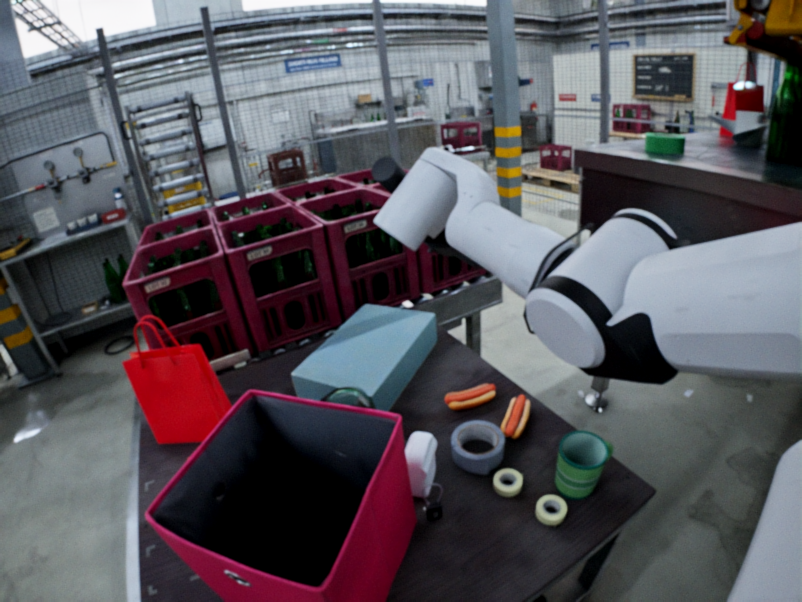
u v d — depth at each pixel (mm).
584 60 4787
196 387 876
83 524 1363
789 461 60
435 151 461
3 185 2151
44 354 2505
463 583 573
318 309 1302
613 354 261
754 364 175
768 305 156
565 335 290
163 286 1044
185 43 5131
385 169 488
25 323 2342
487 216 396
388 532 541
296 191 1885
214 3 5064
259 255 1145
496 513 684
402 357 998
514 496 710
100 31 2050
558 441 811
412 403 988
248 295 1164
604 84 2736
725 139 1318
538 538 623
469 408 945
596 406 1685
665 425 1521
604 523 620
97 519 1391
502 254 375
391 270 1374
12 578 1097
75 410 2080
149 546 665
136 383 867
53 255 2498
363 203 1628
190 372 861
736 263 180
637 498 648
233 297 1147
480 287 1542
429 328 1135
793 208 653
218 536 560
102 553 1246
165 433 921
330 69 6305
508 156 3655
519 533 639
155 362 848
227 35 5360
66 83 2129
